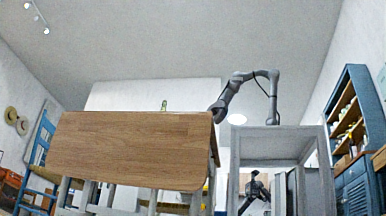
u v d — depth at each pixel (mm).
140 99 4043
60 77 4471
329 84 3211
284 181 1930
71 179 1202
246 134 1003
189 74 4050
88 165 973
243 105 4665
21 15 3081
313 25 2852
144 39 3459
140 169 929
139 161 949
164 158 940
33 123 4494
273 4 2702
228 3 2793
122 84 4314
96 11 3046
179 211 1673
